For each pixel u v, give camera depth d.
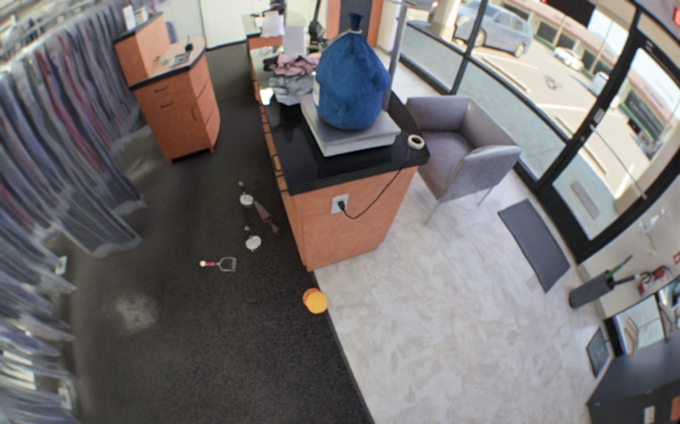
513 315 1.440
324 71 0.745
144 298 1.324
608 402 0.597
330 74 0.735
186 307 1.350
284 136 0.978
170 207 1.783
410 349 1.324
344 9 3.362
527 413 0.965
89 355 0.942
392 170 0.971
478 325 1.409
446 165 1.591
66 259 1.320
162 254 1.539
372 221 1.326
